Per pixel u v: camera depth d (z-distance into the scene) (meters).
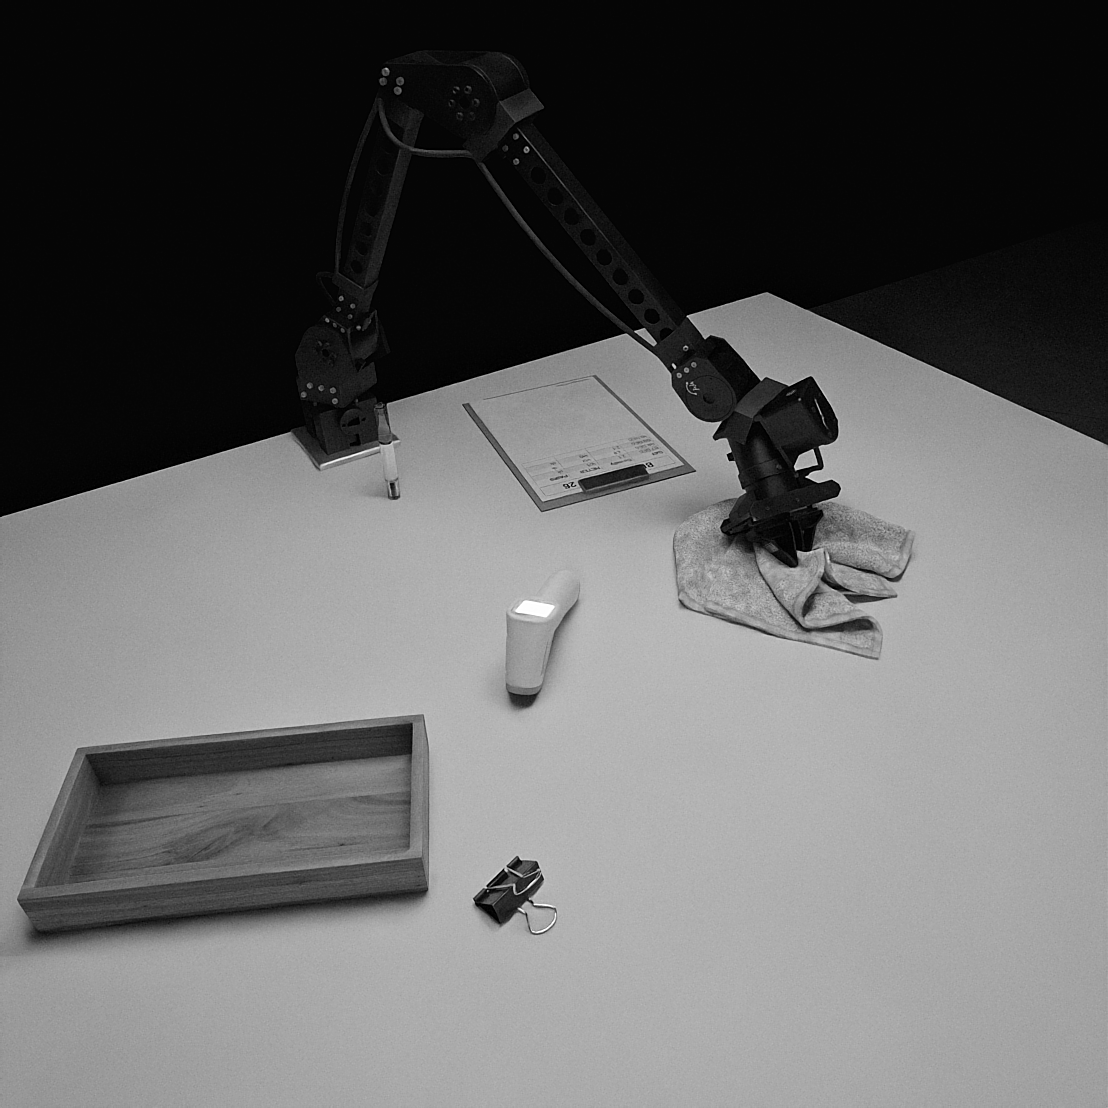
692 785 0.822
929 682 0.916
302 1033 0.656
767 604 0.996
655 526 1.140
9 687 0.943
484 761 0.850
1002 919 0.712
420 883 0.731
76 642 0.996
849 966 0.686
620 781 0.828
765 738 0.864
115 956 0.707
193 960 0.702
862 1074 0.625
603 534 1.130
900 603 1.013
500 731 0.879
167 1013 0.670
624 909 0.727
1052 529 1.115
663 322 0.992
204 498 1.217
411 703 0.911
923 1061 0.631
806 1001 0.666
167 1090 0.628
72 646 0.991
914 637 0.969
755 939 0.704
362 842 0.771
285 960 0.701
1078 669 0.925
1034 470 1.220
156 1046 0.652
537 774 0.837
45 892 0.694
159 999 0.679
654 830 0.785
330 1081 0.630
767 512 0.987
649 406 1.389
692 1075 0.627
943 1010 0.658
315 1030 0.658
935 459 1.248
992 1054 0.633
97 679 0.949
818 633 0.971
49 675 0.956
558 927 0.716
